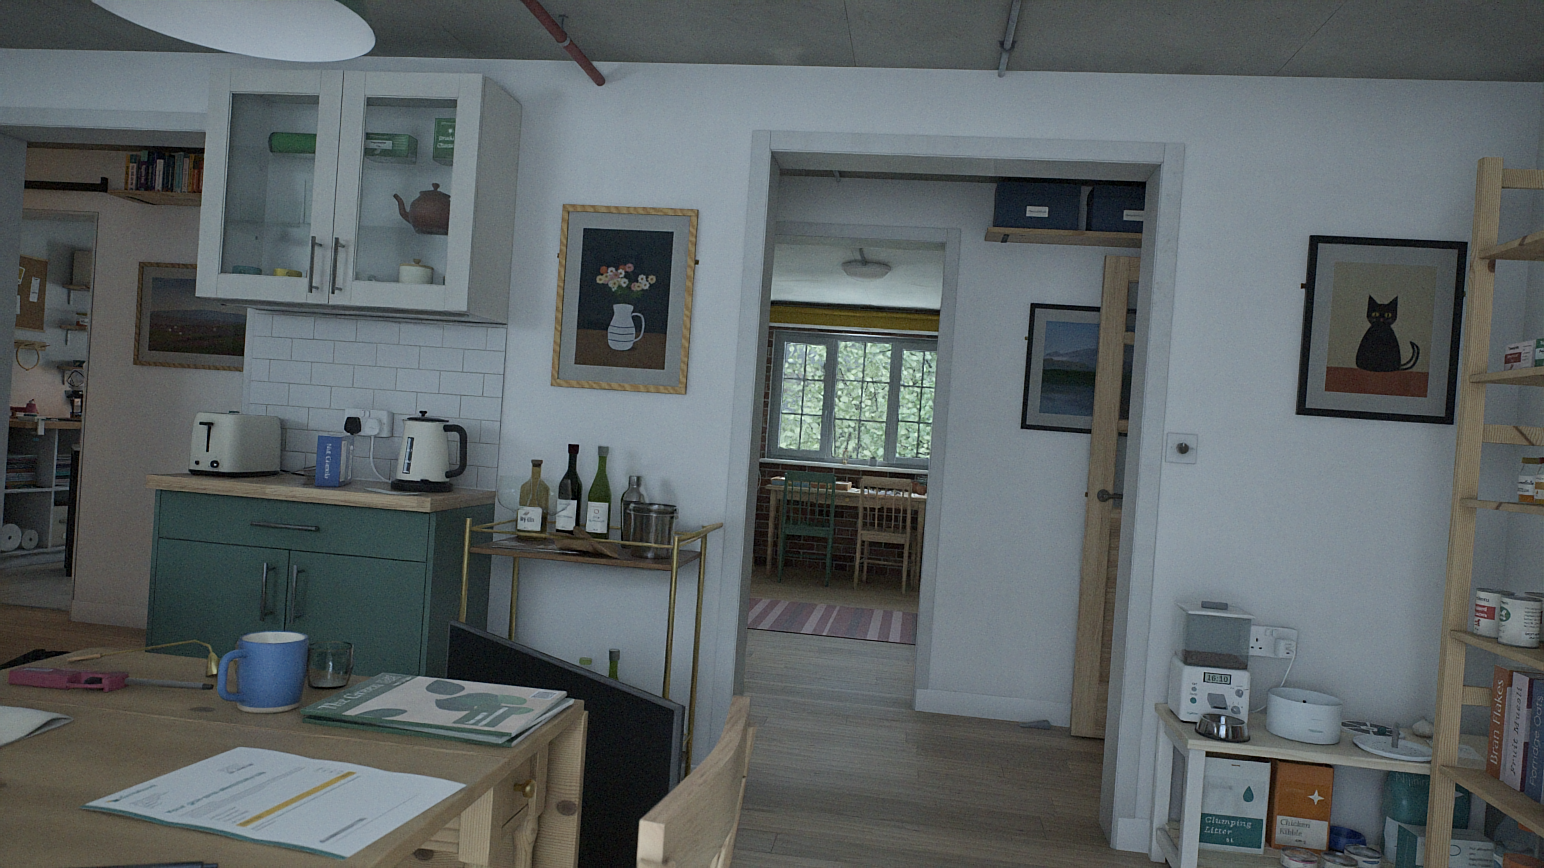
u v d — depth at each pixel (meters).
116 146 4.909
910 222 4.483
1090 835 3.150
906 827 3.109
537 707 1.390
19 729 1.188
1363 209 2.967
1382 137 2.960
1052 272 4.401
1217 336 3.022
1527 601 2.296
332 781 1.111
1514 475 2.900
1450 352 2.922
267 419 3.239
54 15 3.212
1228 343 3.017
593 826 2.190
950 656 4.459
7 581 5.895
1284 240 2.996
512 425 3.316
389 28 3.119
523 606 3.311
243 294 3.117
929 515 4.465
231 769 1.124
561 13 2.909
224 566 3.005
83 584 5.028
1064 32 2.793
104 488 5.012
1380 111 2.961
